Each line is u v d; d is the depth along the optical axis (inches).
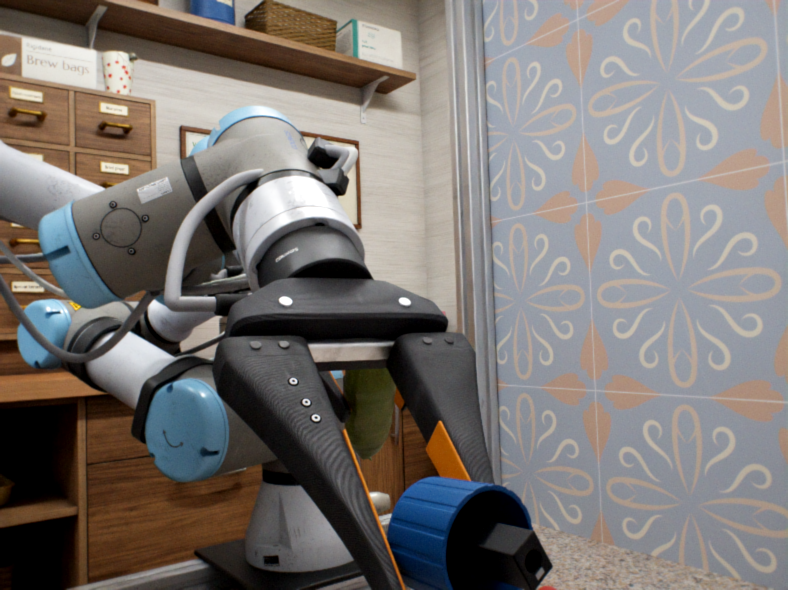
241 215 14.17
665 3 30.65
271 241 13.24
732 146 28.21
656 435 30.96
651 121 31.20
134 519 61.03
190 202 15.11
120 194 15.22
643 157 31.52
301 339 11.42
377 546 8.80
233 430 23.39
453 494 8.53
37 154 68.76
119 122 73.92
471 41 39.86
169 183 15.18
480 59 39.72
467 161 38.78
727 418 28.35
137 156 74.95
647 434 31.33
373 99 109.16
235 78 94.80
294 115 100.17
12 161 19.18
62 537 63.38
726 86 28.42
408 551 8.61
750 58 27.63
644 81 31.49
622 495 32.38
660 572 29.01
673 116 30.33
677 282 30.16
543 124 36.32
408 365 11.96
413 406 11.77
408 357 12.01
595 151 33.66
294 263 12.58
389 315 12.33
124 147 74.08
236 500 66.93
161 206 15.05
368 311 12.18
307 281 12.37
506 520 9.22
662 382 30.73
